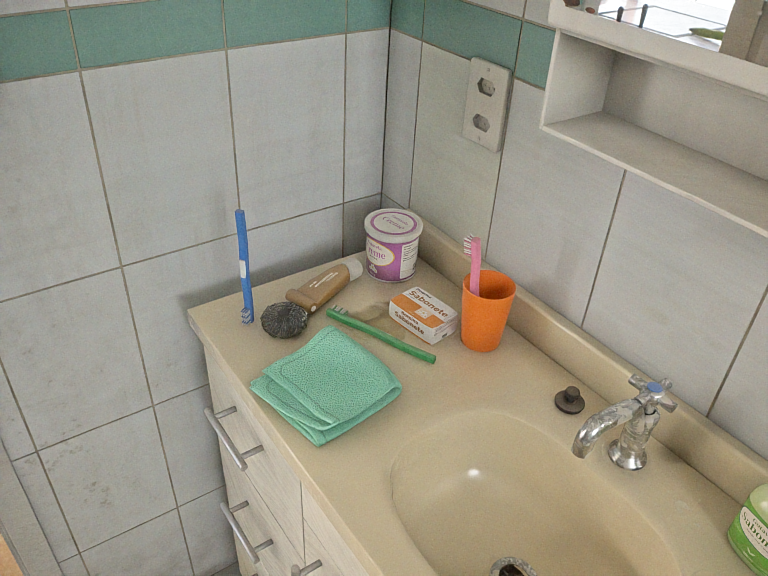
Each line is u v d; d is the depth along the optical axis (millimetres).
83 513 1183
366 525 694
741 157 634
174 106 901
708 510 727
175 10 835
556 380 894
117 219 936
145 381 1115
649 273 775
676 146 676
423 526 824
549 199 873
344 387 833
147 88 866
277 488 925
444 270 1088
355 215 1207
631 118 725
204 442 1277
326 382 841
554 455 817
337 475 746
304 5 937
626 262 799
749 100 610
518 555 803
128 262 981
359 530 688
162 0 820
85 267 944
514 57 846
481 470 881
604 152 651
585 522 799
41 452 1060
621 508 748
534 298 947
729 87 524
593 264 844
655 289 775
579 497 801
